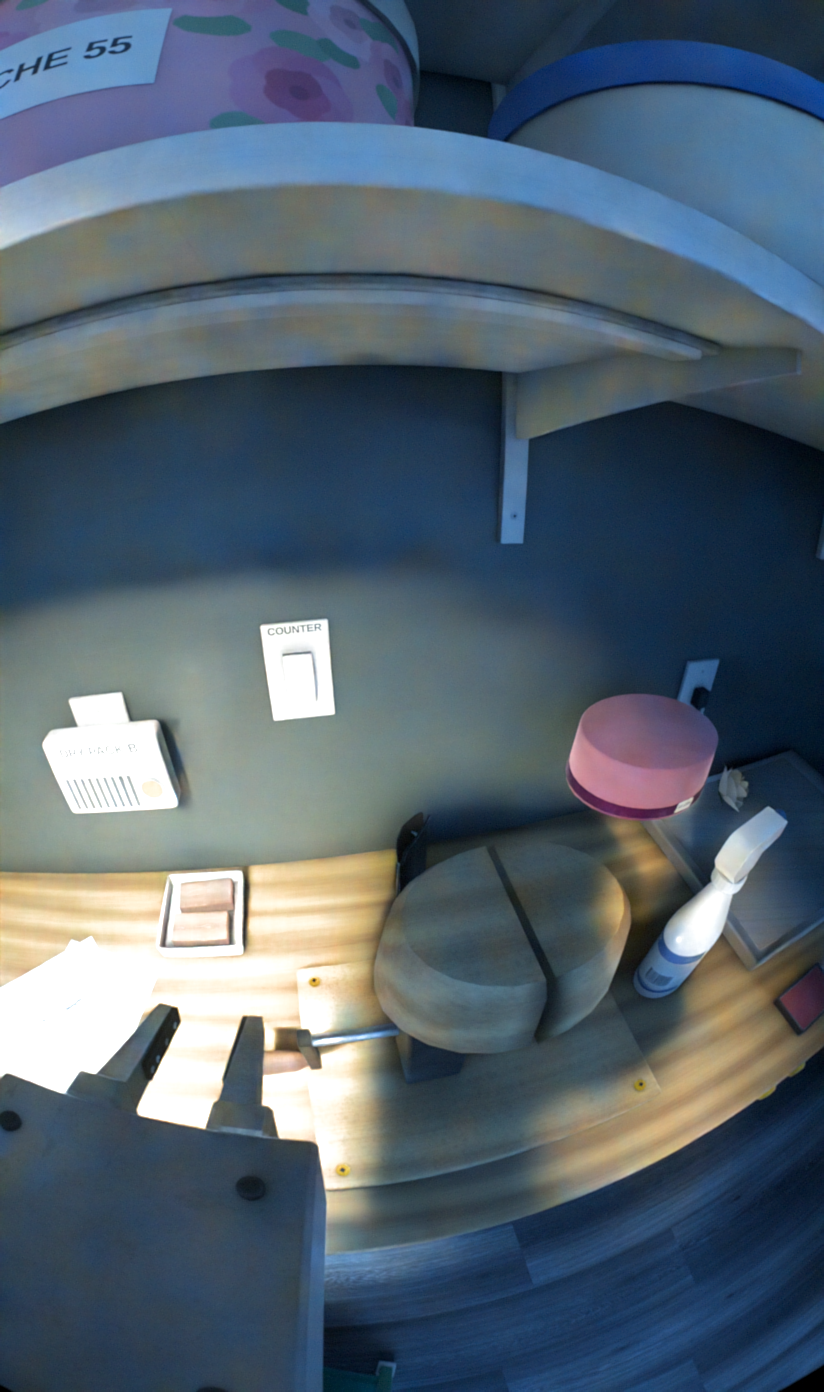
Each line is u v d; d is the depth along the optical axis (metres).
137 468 0.391
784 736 0.807
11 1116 0.054
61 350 0.137
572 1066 0.370
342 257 0.122
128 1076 0.091
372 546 0.478
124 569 0.433
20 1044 0.349
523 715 0.618
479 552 0.502
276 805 0.609
